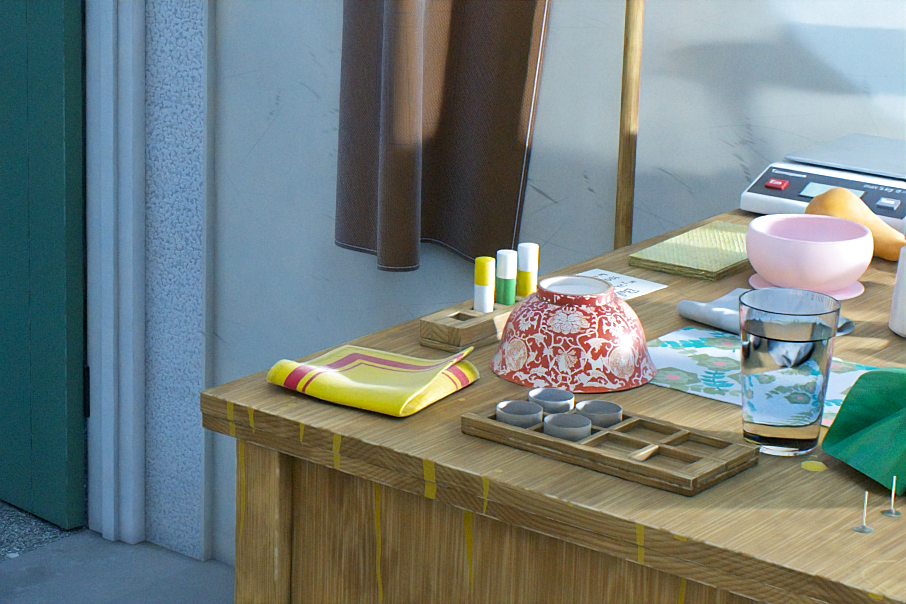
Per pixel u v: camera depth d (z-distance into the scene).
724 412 1.976
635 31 3.035
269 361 3.684
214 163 3.696
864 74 2.884
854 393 1.864
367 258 3.504
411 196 3.237
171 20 3.684
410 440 1.910
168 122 3.726
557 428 1.869
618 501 1.773
